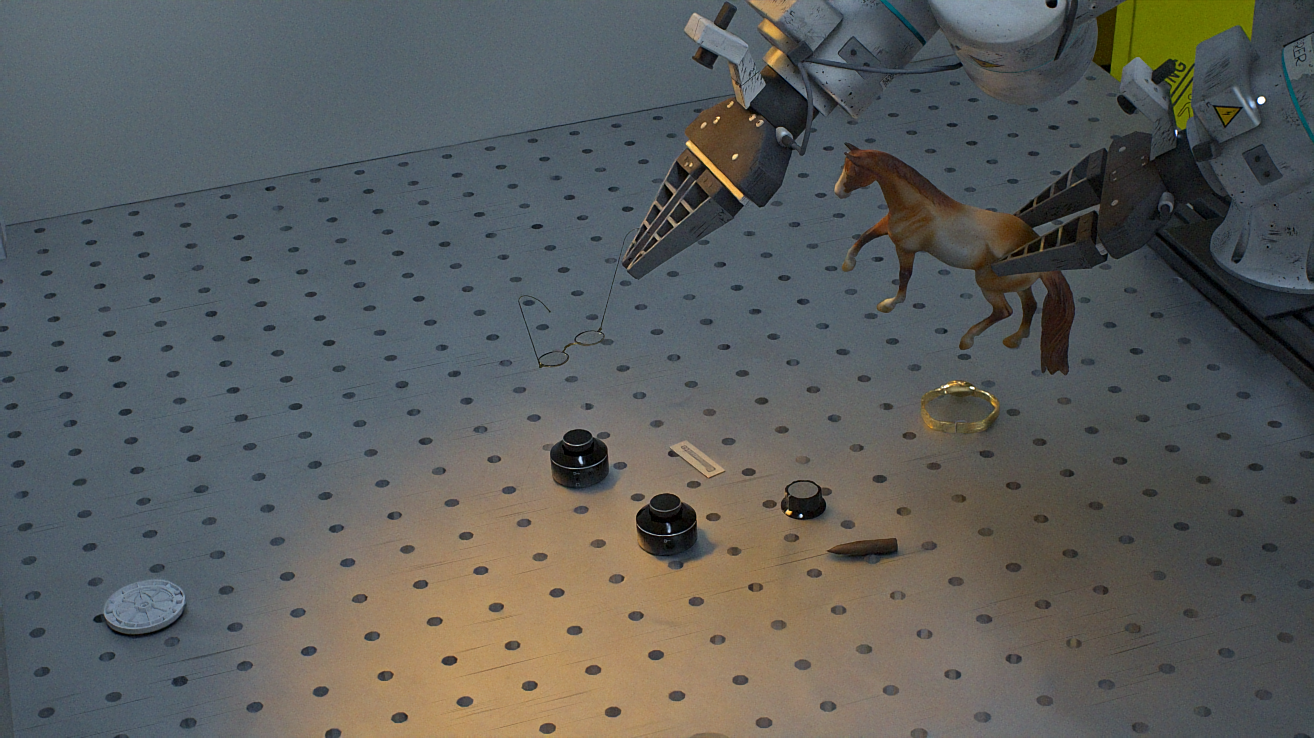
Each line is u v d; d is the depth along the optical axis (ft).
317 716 5.190
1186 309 6.641
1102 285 6.796
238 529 5.882
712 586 5.554
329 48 7.598
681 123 7.997
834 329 6.645
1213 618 5.338
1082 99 8.000
